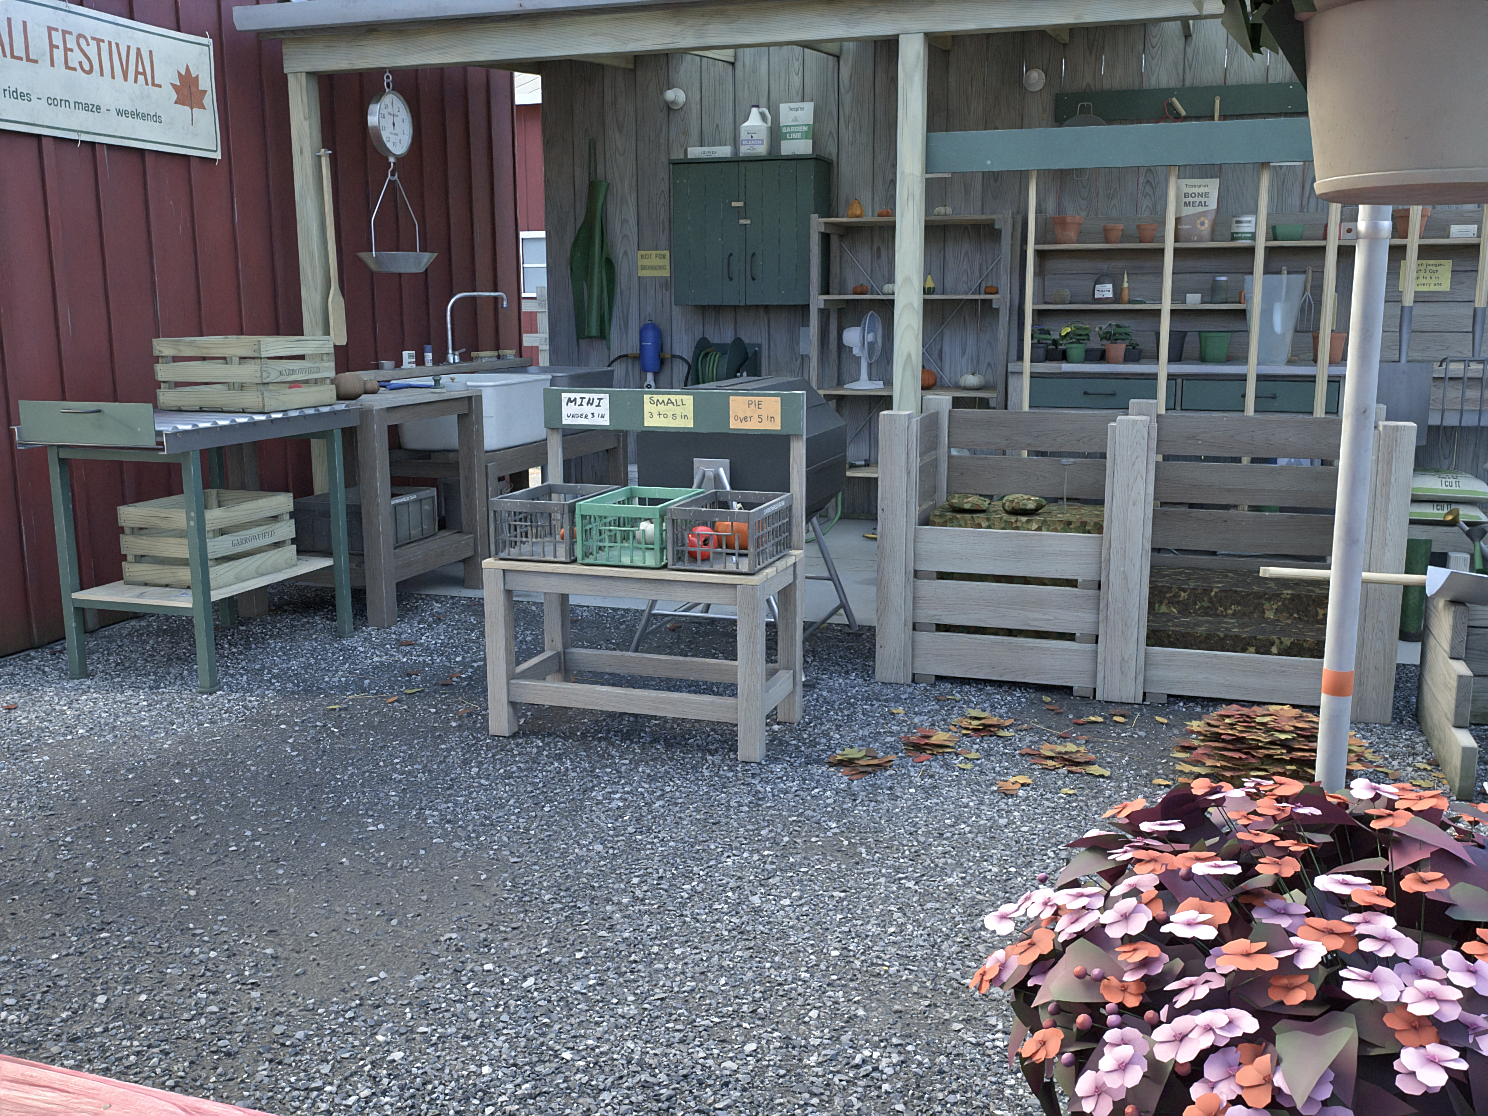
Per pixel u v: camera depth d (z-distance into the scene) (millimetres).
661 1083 2165
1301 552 4622
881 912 2770
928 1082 2170
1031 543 4206
